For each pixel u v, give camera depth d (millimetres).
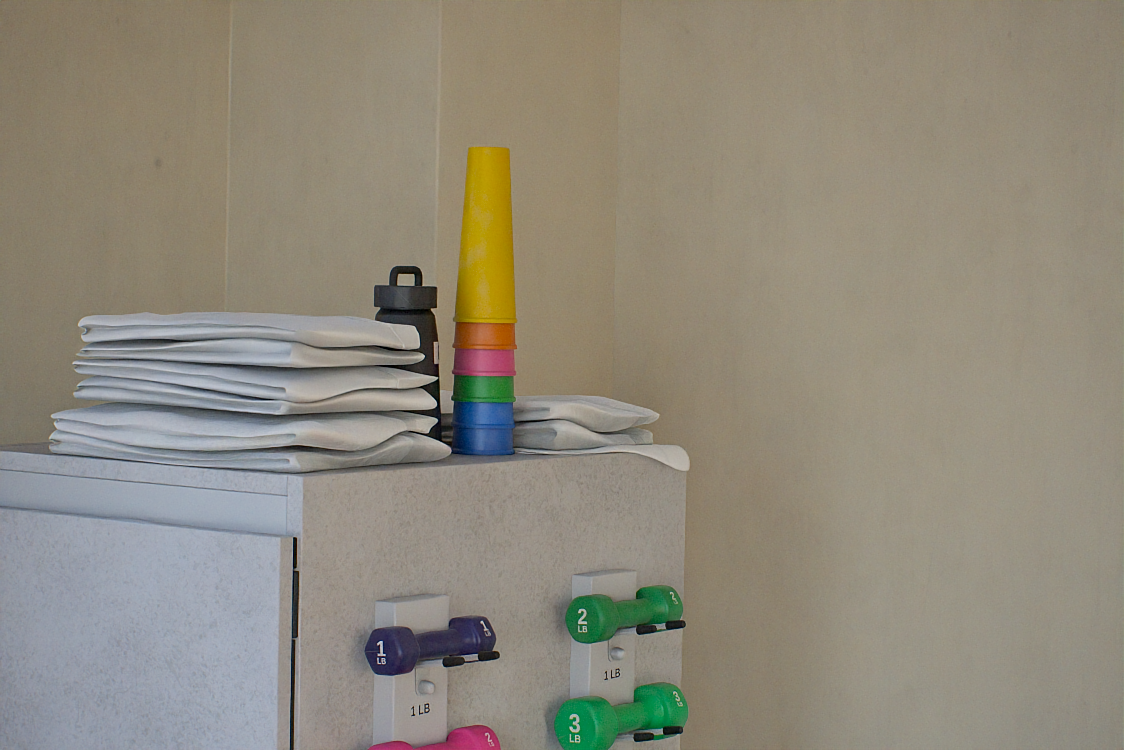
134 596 2527
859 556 3714
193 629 2483
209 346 2577
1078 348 3514
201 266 3801
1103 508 3497
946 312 3627
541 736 2741
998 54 3573
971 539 3611
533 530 2715
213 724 2471
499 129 3714
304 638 2447
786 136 3769
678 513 2922
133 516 2565
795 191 3762
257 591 2435
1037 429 3551
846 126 3712
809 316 3753
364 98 3683
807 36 3746
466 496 2627
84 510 2604
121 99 3663
